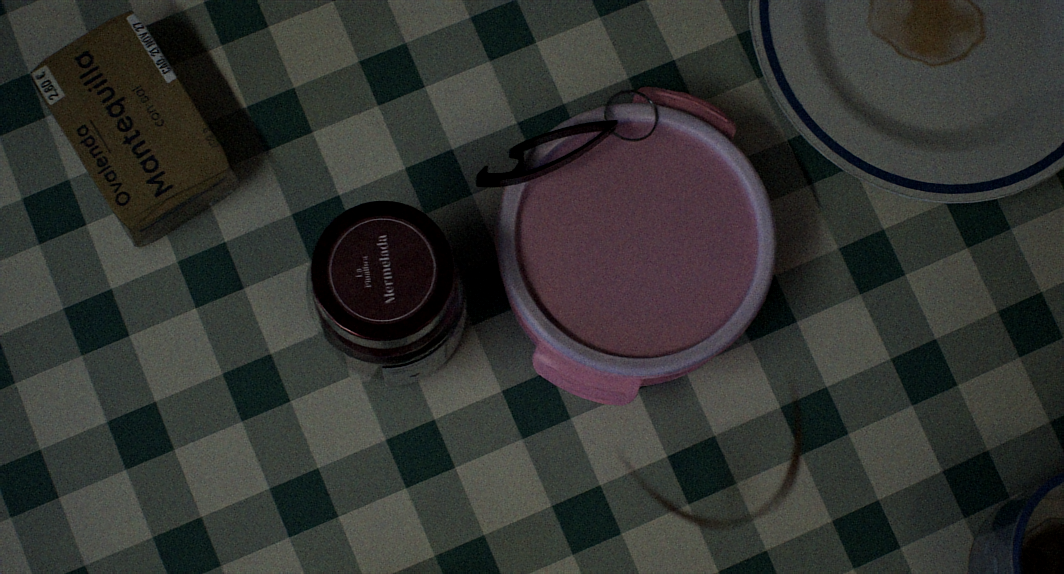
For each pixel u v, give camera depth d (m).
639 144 0.946
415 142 0.986
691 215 0.939
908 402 0.966
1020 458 0.962
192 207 0.954
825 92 0.981
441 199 0.980
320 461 0.949
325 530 0.941
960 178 0.973
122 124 0.945
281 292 0.966
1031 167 0.975
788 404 0.963
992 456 0.962
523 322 0.965
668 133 0.948
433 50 0.997
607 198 0.939
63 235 0.968
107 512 0.939
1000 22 1.004
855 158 0.972
